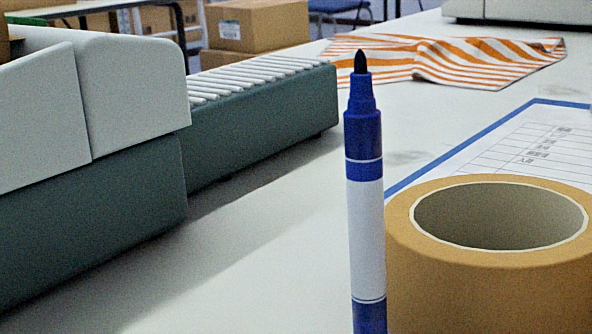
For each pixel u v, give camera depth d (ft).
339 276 1.216
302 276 1.217
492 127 2.005
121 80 1.196
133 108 1.227
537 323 0.930
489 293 0.912
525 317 0.923
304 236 1.365
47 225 1.110
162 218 1.322
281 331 1.058
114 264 1.259
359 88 0.775
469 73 2.687
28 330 1.063
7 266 1.060
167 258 1.280
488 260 0.915
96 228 1.193
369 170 0.798
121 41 1.188
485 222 1.197
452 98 2.351
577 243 0.960
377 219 0.822
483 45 2.907
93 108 1.155
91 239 1.187
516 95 2.386
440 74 2.638
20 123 1.046
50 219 1.113
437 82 2.537
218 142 1.571
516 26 3.775
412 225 1.016
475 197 1.181
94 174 1.175
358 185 0.803
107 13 14.403
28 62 1.045
